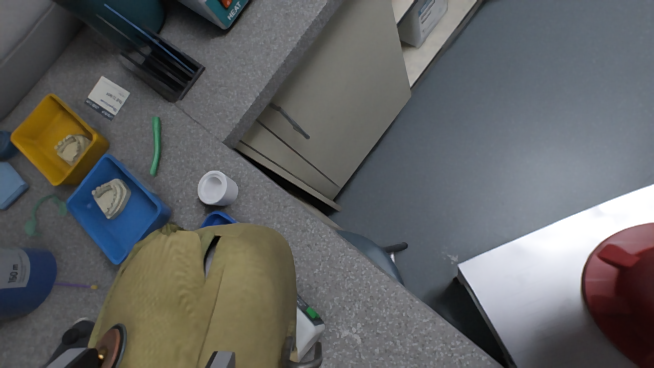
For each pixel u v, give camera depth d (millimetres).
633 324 504
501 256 576
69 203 740
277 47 722
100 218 753
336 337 548
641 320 484
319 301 569
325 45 845
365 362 526
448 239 1380
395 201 1480
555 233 561
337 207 1488
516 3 1525
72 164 802
